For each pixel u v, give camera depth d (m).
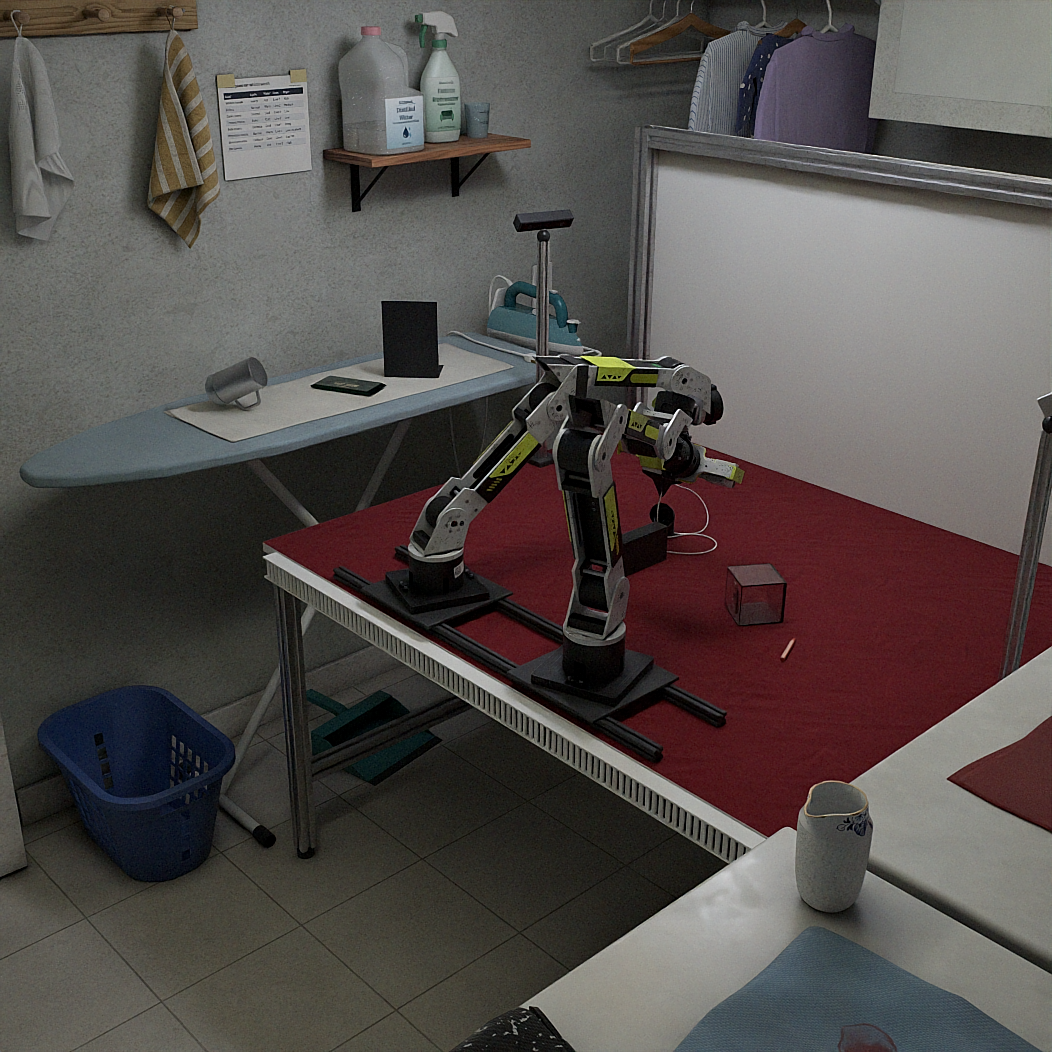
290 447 2.543
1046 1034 1.055
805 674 2.070
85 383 2.683
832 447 2.732
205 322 2.829
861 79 3.106
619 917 2.628
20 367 2.580
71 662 2.857
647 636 2.180
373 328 3.142
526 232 3.384
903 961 1.129
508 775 3.072
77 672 2.875
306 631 3.286
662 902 2.670
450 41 3.042
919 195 2.430
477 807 2.959
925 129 3.221
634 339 3.030
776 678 2.058
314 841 2.787
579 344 3.094
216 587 3.059
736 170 2.725
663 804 1.788
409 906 2.655
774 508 2.675
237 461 2.488
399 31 2.940
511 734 3.231
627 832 2.879
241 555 3.080
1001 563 2.444
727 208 2.769
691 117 3.040
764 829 1.709
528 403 2.247
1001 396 2.415
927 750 1.424
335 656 3.378
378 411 2.694
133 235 2.657
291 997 2.425
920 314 2.495
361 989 2.444
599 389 3.759
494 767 3.102
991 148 3.110
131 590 2.905
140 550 2.890
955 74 2.781
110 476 2.388
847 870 1.154
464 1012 2.393
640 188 2.893
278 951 2.535
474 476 2.258
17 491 2.654
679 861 2.789
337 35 2.836
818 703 1.992
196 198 2.643
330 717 3.297
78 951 2.532
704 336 2.911
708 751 1.872
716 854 1.730
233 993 2.433
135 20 2.508
